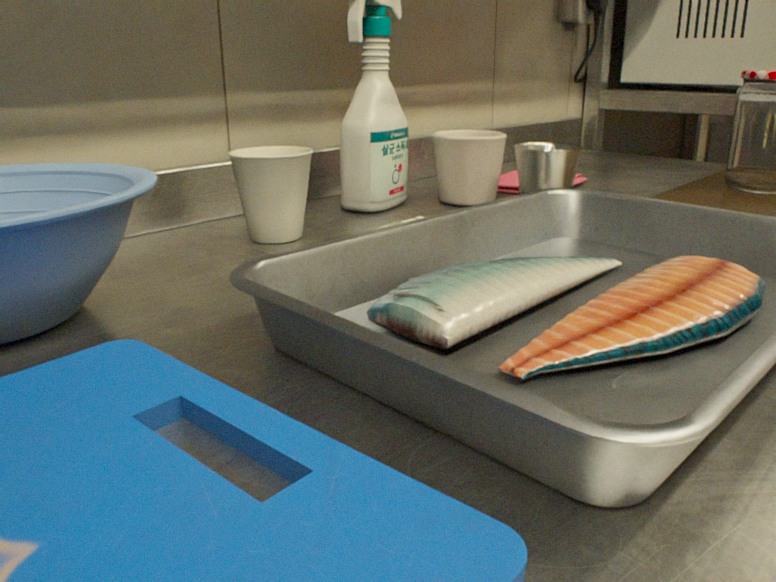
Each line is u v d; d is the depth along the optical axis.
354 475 0.235
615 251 0.550
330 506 0.218
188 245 0.585
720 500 0.235
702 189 0.821
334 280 0.417
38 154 0.555
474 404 0.253
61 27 0.544
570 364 0.328
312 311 0.301
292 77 0.734
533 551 0.213
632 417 0.291
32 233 0.327
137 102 0.609
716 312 0.362
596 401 0.305
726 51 1.092
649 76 1.195
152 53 0.608
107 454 0.247
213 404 0.285
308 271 0.402
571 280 0.437
